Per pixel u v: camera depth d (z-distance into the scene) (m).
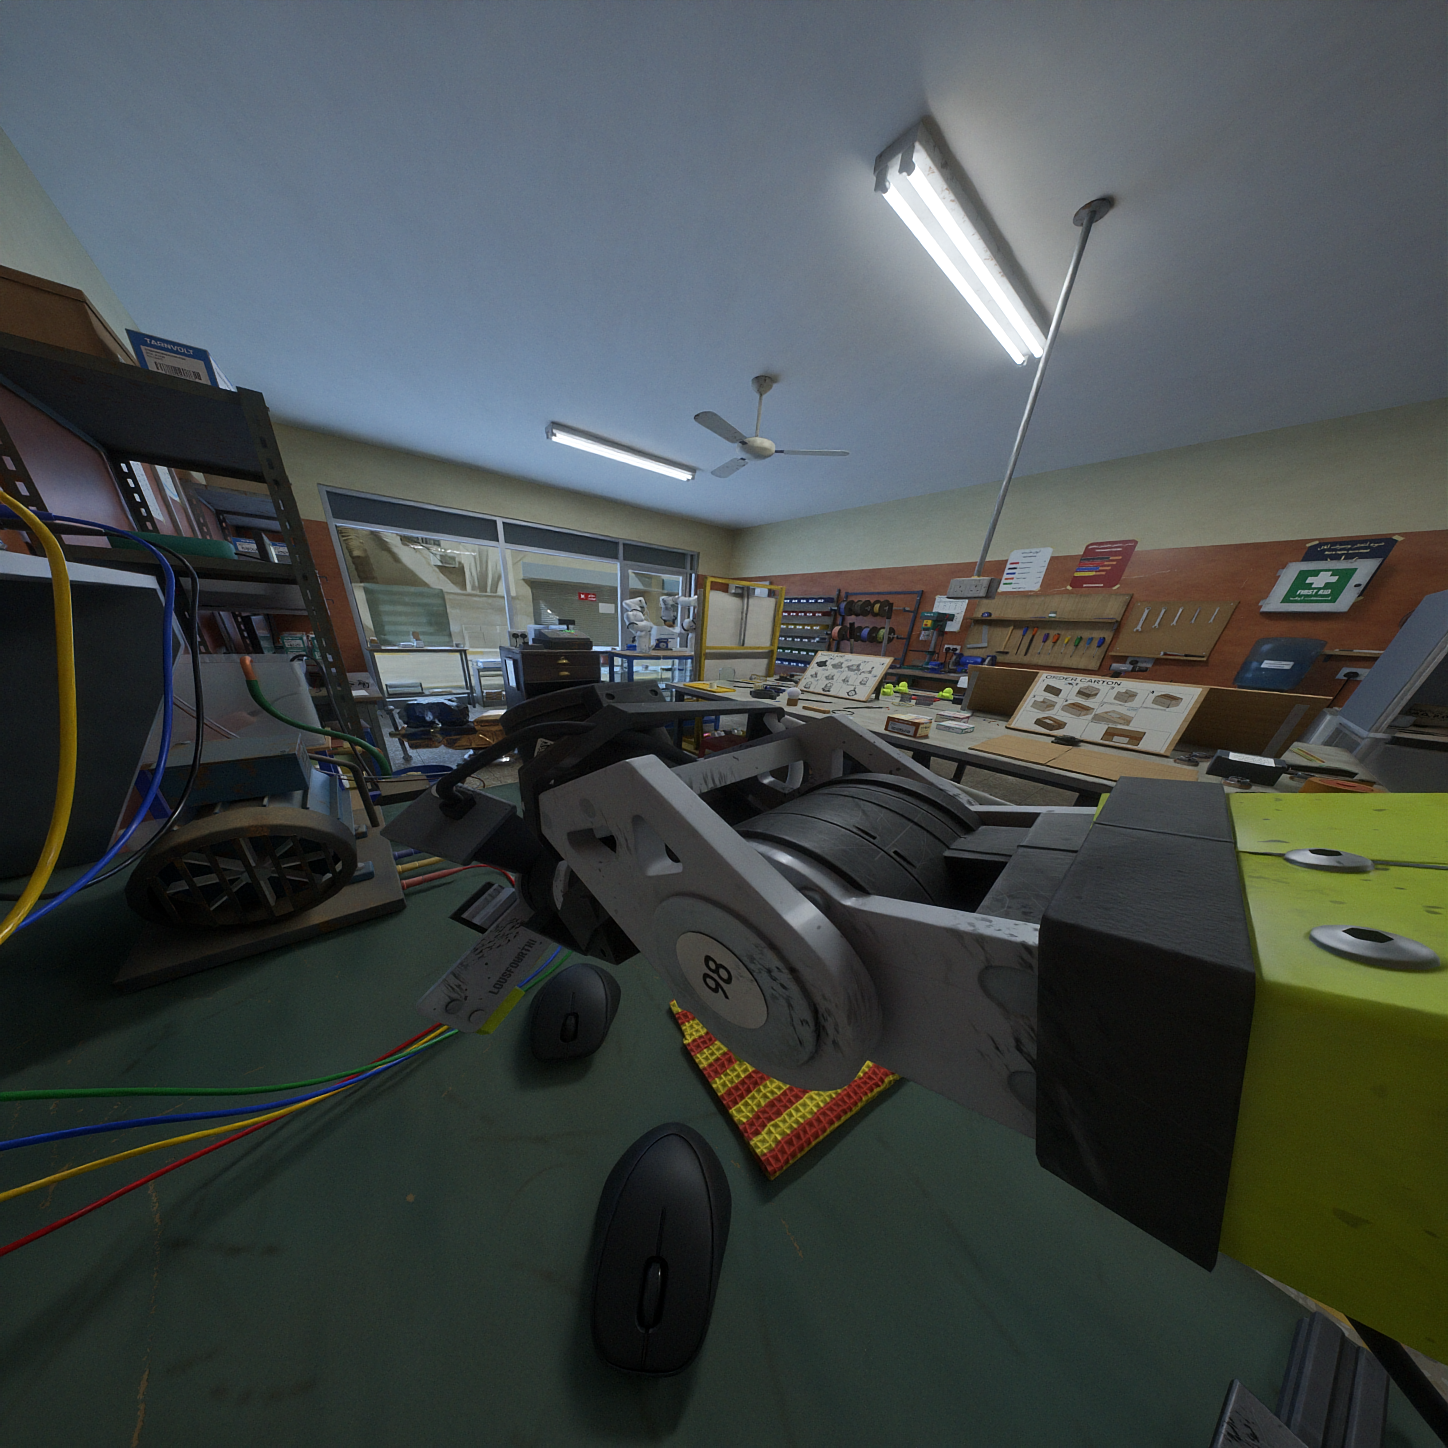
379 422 3.044
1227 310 1.665
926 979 0.058
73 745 0.163
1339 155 1.130
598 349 2.097
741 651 2.949
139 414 1.007
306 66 1.050
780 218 1.380
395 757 2.882
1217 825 0.060
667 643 4.175
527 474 4.010
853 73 1.013
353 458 3.438
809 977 0.058
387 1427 0.172
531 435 3.137
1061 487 3.295
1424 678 1.638
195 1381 0.180
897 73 1.009
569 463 3.670
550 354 2.156
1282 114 1.050
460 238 1.512
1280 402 2.261
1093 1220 0.243
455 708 2.670
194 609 0.338
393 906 0.453
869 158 1.193
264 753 0.418
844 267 1.554
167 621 0.280
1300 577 2.510
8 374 0.850
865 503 4.396
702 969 0.073
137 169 1.324
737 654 2.936
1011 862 0.069
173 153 1.271
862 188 1.274
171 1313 0.196
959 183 1.243
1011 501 3.544
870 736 0.124
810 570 5.136
